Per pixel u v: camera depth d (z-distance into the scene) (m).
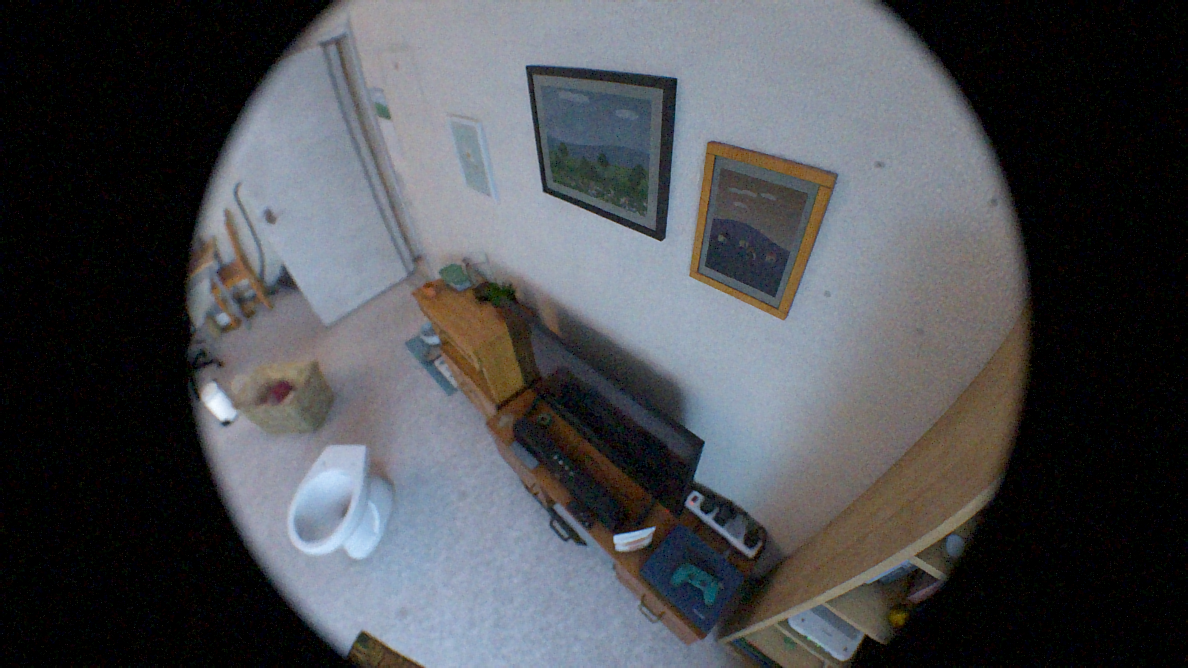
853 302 0.651
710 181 0.713
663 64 0.668
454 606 1.494
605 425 1.284
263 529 1.674
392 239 3.152
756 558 1.213
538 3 0.779
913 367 0.623
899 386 0.660
